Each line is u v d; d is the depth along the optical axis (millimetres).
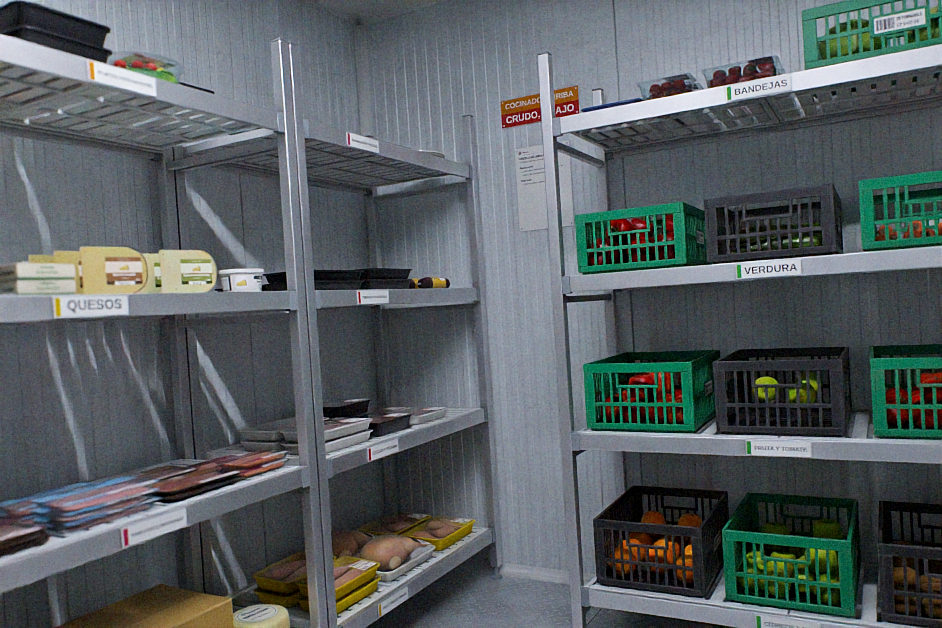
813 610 1841
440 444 2912
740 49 2310
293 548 2543
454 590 2647
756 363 1878
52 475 1824
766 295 2310
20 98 1554
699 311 2410
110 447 1963
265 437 2067
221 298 1647
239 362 2366
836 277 2213
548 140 2076
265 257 2487
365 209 2988
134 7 2087
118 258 1490
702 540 1968
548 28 2613
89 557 1350
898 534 2166
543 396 2690
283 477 1789
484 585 2676
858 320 2190
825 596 1842
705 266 1892
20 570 1242
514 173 2701
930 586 1720
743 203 1874
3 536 1279
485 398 2713
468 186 2705
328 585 1907
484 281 2782
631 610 2030
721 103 1854
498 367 2771
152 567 2058
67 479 1855
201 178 2266
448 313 2864
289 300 1835
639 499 2442
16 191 1778
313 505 1871
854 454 1748
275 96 1857
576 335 2616
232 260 2360
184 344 2096
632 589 2070
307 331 1882
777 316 2296
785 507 2311
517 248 2710
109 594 1939
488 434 2714
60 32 1401
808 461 2274
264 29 2535
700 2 2362
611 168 2526
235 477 1718
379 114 2976
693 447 1928
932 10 1779
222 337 2311
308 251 1899
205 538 2129
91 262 1456
